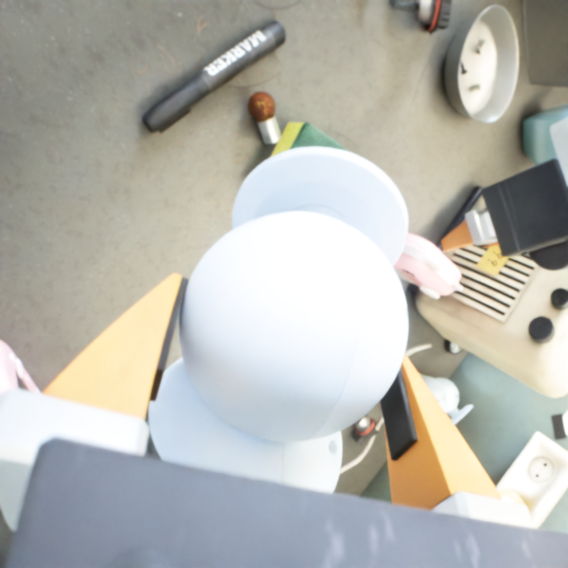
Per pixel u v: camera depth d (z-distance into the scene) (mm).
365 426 621
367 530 53
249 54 248
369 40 307
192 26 229
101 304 302
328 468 139
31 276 249
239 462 117
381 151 395
